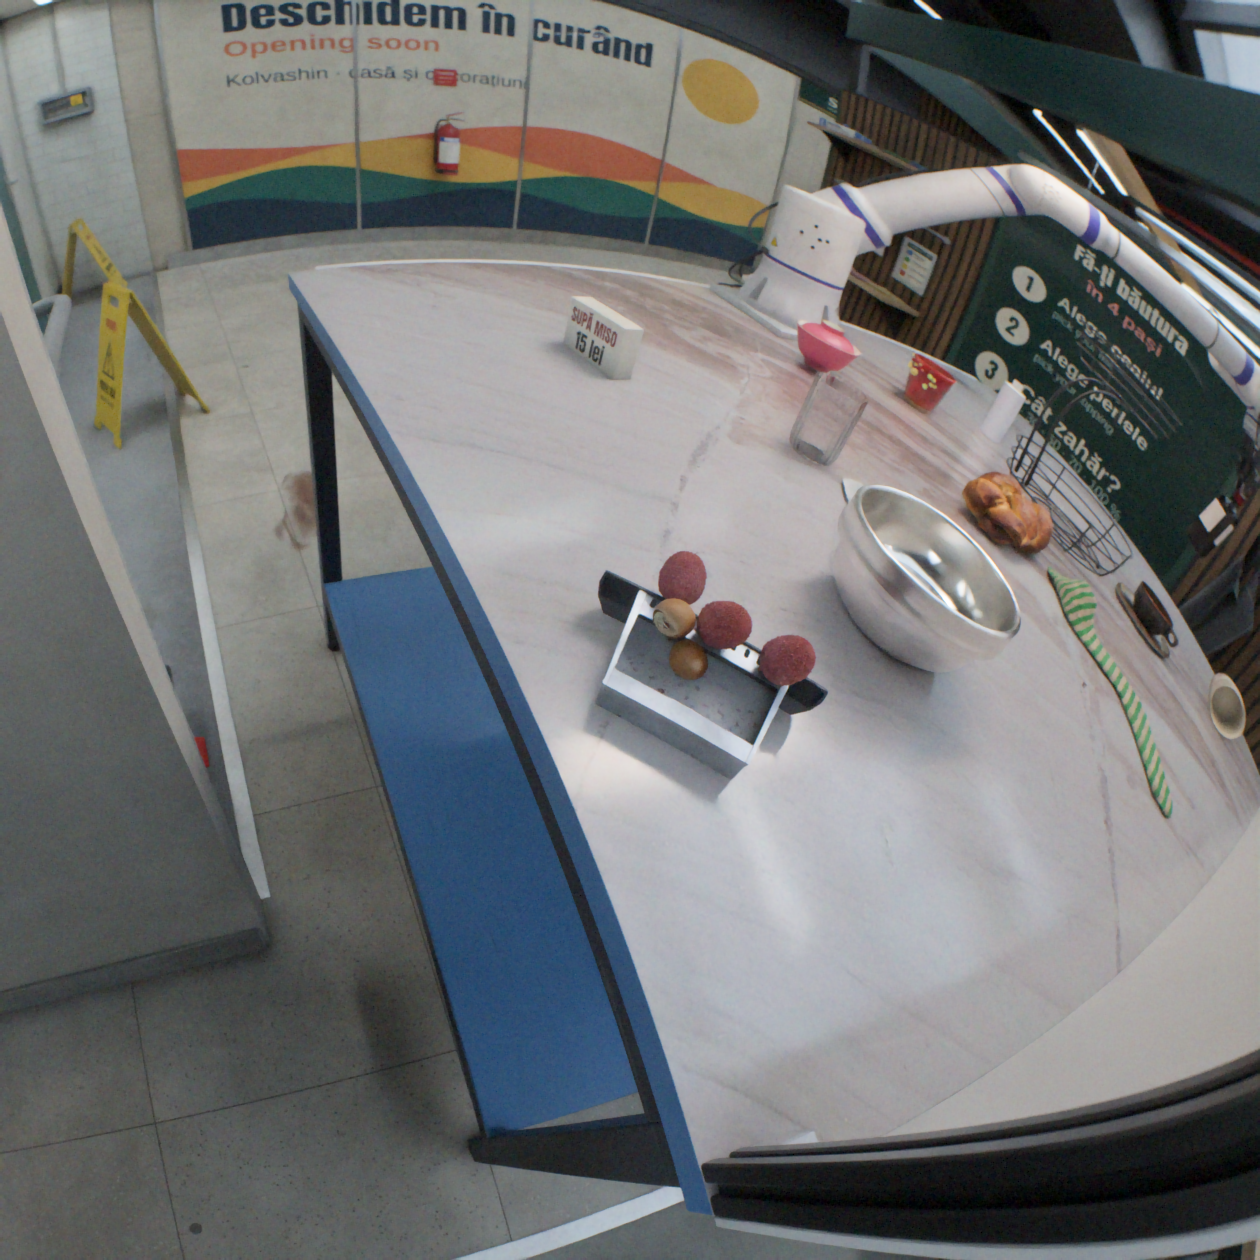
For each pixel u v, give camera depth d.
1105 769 0.400
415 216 2.834
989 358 1.193
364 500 1.804
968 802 0.381
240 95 1.775
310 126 2.091
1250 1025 0.082
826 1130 0.306
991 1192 0.128
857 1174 0.184
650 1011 0.335
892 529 0.418
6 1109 1.188
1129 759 0.408
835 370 0.642
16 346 0.262
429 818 1.135
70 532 0.392
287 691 1.528
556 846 0.446
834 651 0.430
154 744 0.643
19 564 0.401
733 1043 0.326
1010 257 0.658
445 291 0.690
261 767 1.452
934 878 0.359
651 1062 0.344
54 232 2.391
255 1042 1.236
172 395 2.123
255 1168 1.152
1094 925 0.342
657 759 0.390
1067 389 0.897
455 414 0.541
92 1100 1.196
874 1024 0.326
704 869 0.363
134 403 2.121
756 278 0.691
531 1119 0.954
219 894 1.025
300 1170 1.150
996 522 0.496
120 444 1.966
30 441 0.318
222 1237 1.106
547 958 1.043
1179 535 0.713
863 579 0.388
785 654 0.341
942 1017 0.325
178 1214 1.121
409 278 0.714
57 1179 1.141
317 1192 1.135
